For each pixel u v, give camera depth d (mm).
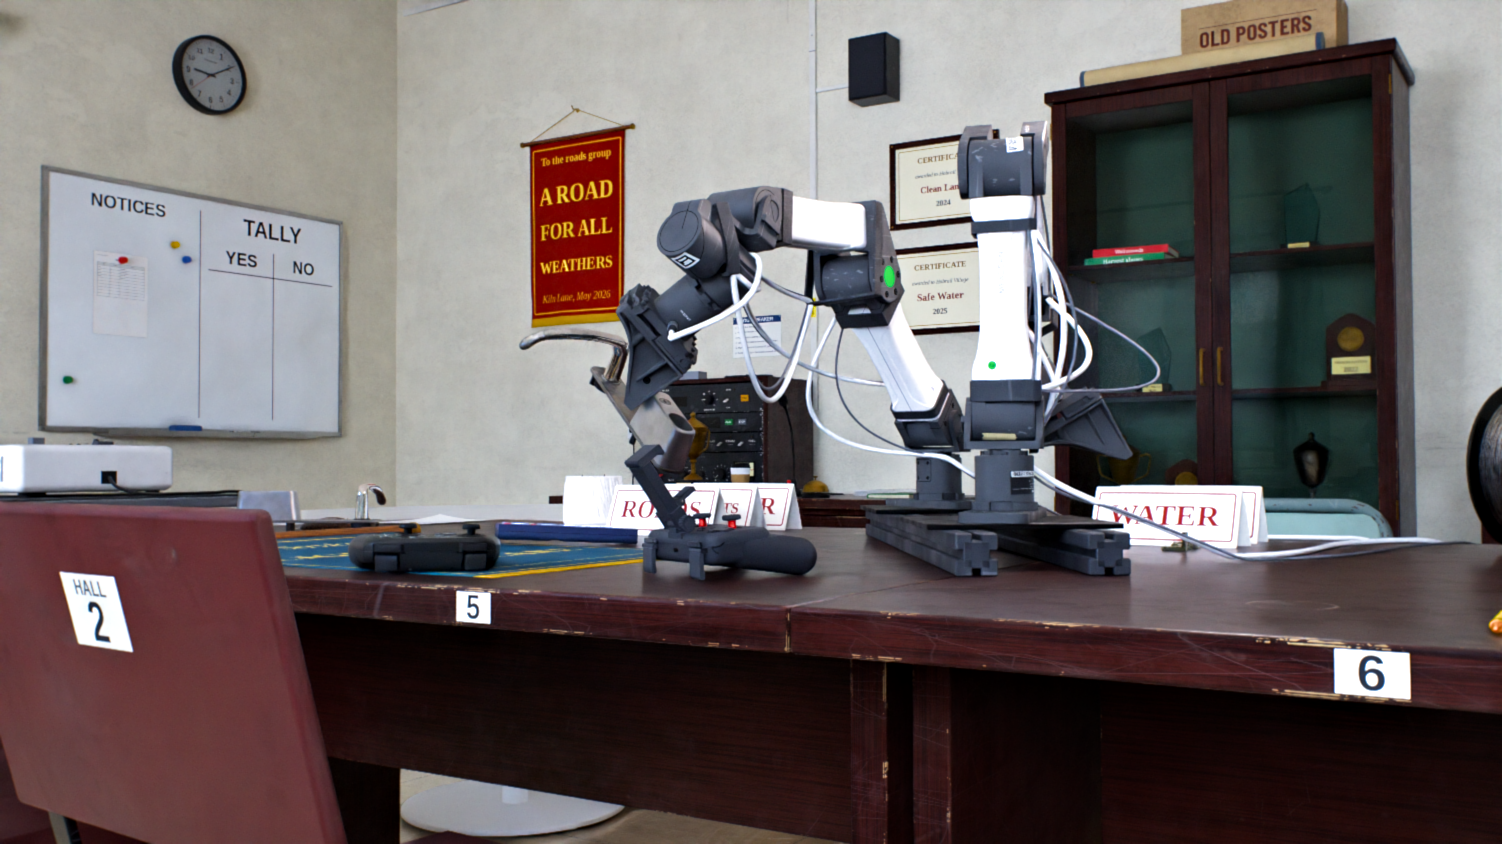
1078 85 4357
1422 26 3821
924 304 4623
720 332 5084
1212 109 3742
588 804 3304
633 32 5339
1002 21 4502
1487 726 1230
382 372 5949
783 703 1630
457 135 5845
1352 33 3919
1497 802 1224
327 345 5673
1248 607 984
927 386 1772
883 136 4732
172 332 5062
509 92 5688
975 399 1427
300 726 763
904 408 1787
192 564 789
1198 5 4158
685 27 5203
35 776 997
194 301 5144
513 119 5672
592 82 5446
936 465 1819
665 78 5250
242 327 5322
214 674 805
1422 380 3800
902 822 1187
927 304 4617
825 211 1572
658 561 1471
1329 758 1301
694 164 5166
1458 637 813
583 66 5473
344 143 5794
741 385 4615
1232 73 3700
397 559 1307
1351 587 1138
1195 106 3767
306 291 5587
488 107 5751
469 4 5824
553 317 5510
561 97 5533
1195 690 1370
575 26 5501
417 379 5944
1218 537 1667
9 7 4588
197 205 5163
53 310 4677
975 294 4523
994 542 1260
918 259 4639
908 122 4681
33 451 2317
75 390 4738
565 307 5469
